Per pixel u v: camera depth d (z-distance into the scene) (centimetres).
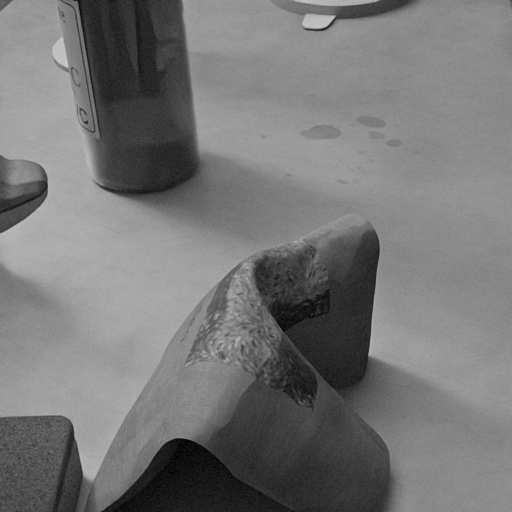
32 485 51.1
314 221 71.6
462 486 54.9
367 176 75.3
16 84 85.7
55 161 77.6
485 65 86.4
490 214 71.8
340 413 52.8
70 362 62.2
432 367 61.3
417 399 59.5
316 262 55.1
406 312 64.8
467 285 66.5
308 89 84.2
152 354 62.6
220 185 74.9
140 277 67.7
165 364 52.9
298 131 79.8
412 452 56.7
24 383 61.1
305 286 55.1
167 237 70.7
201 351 50.3
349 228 56.8
